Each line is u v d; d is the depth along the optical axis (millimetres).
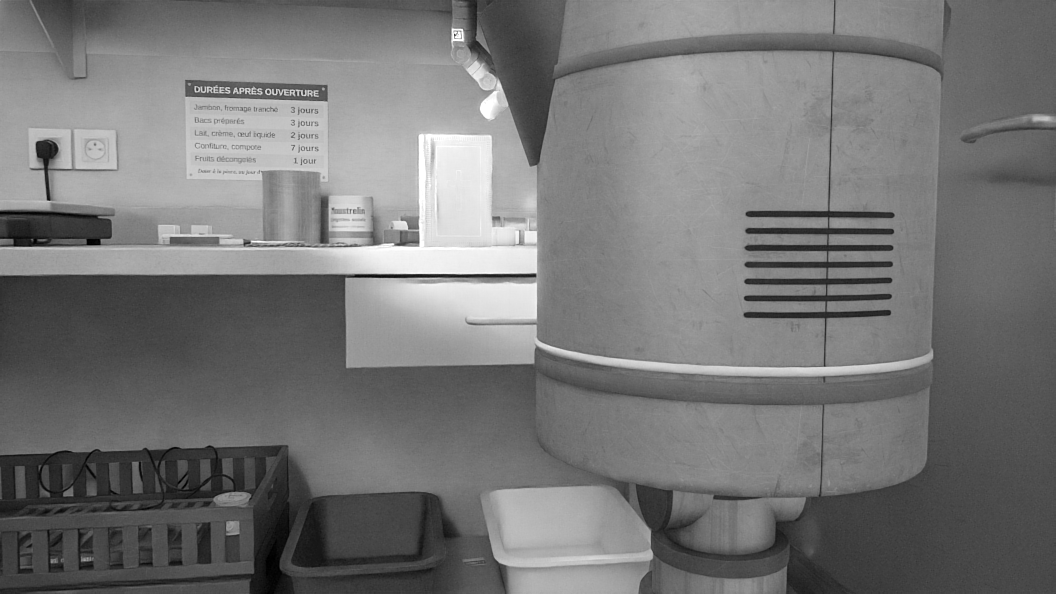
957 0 1125
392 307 1219
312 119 1754
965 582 1118
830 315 576
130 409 1745
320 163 1762
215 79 1722
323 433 1805
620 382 615
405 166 1789
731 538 711
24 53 1668
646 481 609
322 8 1742
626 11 597
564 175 656
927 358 639
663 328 594
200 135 1725
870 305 587
